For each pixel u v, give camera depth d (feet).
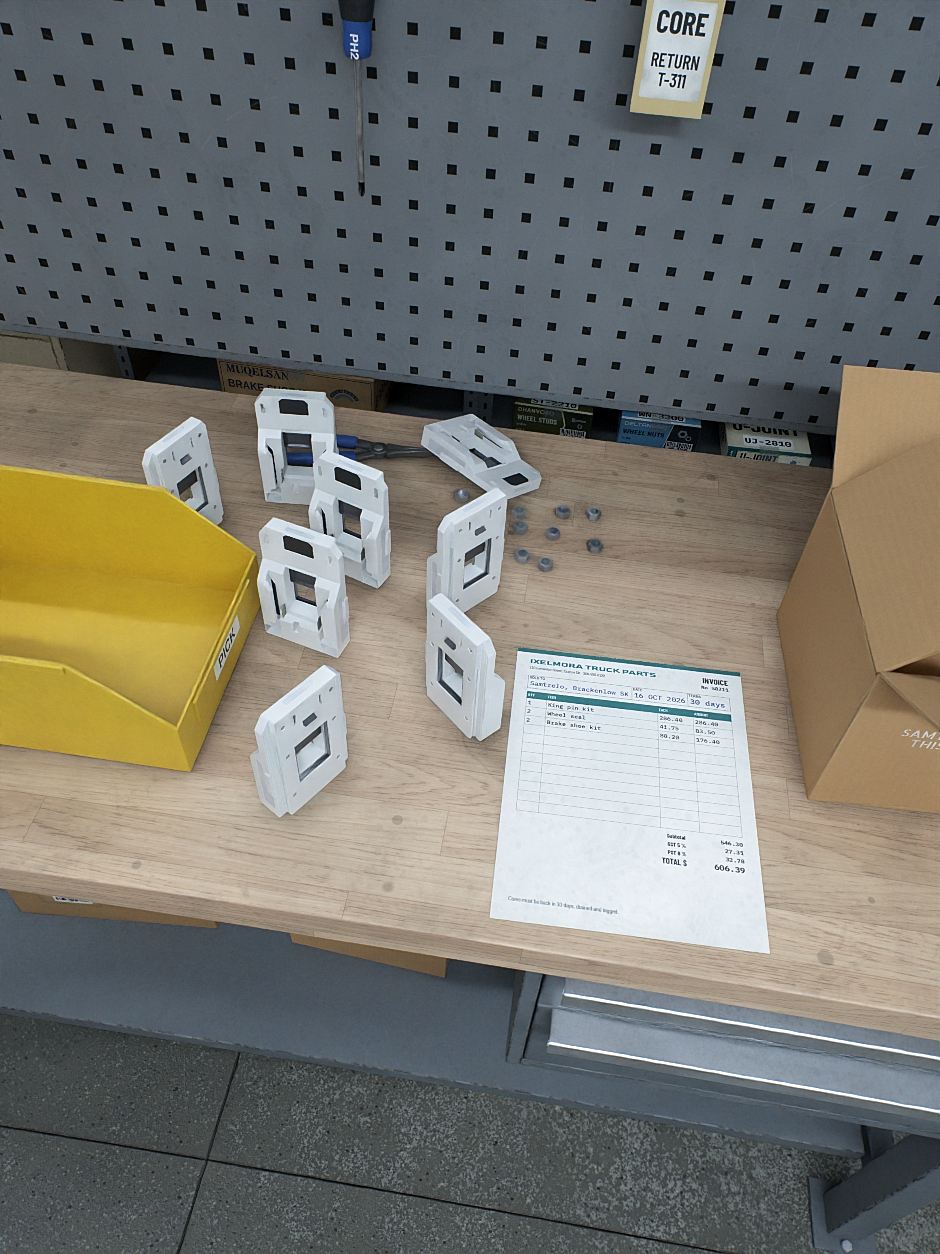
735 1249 4.479
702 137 2.830
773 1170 4.706
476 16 2.685
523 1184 4.607
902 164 2.810
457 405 8.221
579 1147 4.726
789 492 3.596
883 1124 3.354
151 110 3.005
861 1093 2.906
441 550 2.832
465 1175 4.620
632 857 2.524
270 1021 4.451
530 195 3.025
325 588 2.766
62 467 3.482
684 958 2.349
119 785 2.598
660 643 3.047
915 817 2.657
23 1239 4.375
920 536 2.420
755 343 3.288
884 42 2.597
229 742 2.709
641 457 3.697
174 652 2.888
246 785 2.617
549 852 2.522
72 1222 4.424
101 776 2.615
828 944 2.393
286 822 2.546
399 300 3.360
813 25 2.590
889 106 2.706
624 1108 4.276
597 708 2.854
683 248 3.080
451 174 3.012
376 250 3.235
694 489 3.580
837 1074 2.939
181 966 4.604
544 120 2.857
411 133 2.939
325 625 2.841
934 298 3.088
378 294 3.355
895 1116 3.278
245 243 3.286
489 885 2.452
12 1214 4.436
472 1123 4.773
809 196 2.910
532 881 2.463
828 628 2.640
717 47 2.657
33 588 3.037
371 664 2.929
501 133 2.901
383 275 3.299
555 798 2.635
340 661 2.930
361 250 3.243
